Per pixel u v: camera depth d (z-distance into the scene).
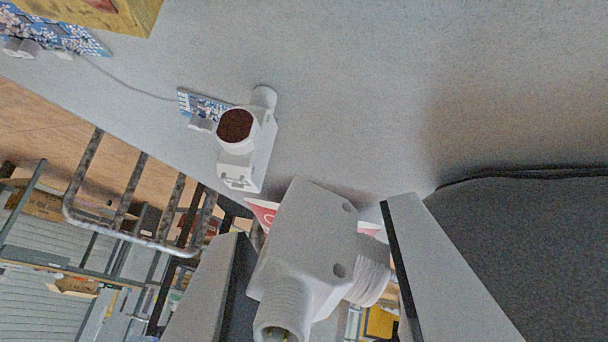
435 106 0.171
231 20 0.149
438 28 0.131
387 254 0.105
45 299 5.322
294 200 0.106
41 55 0.208
